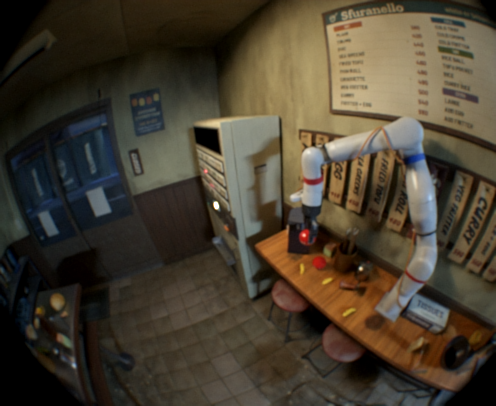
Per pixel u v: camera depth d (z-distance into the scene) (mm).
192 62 1392
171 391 540
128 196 1477
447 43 185
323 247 926
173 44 1141
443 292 370
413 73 350
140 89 1219
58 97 695
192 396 546
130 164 1394
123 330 965
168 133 1526
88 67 801
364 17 376
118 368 543
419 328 348
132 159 1374
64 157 1025
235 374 801
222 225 1350
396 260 595
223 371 819
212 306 1430
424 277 343
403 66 368
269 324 1250
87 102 939
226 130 848
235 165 948
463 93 224
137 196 1503
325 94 703
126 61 1024
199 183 1880
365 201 695
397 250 588
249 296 1434
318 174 565
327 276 741
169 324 1180
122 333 929
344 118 669
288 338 1104
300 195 656
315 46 633
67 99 778
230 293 1583
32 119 524
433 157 390
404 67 367
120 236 1551
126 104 1192
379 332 417
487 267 188
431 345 241
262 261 1329
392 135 368
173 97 1430
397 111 457
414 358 237
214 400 548
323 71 662
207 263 1973
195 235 2042
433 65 274
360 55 480
